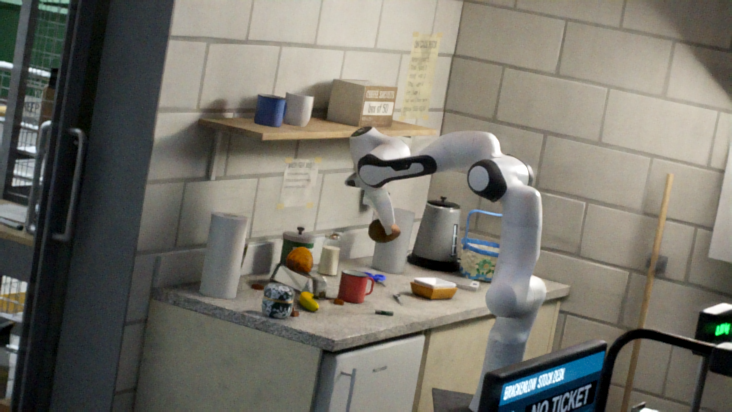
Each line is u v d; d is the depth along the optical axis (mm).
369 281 5808
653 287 6251
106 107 5054
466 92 6542
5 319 5952
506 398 2822
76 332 5135
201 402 5091
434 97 6500
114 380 5082
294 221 5801
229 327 5037
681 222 6197
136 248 5038
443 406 5064
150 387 5168
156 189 5073
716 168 6131
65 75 5007
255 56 5379
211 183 5318
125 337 5092
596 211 6335
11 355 7669
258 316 5007
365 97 5680
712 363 3348
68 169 5091
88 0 5002
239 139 5402
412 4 6192
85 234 5105
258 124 5275
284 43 5512
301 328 4952
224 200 5402
